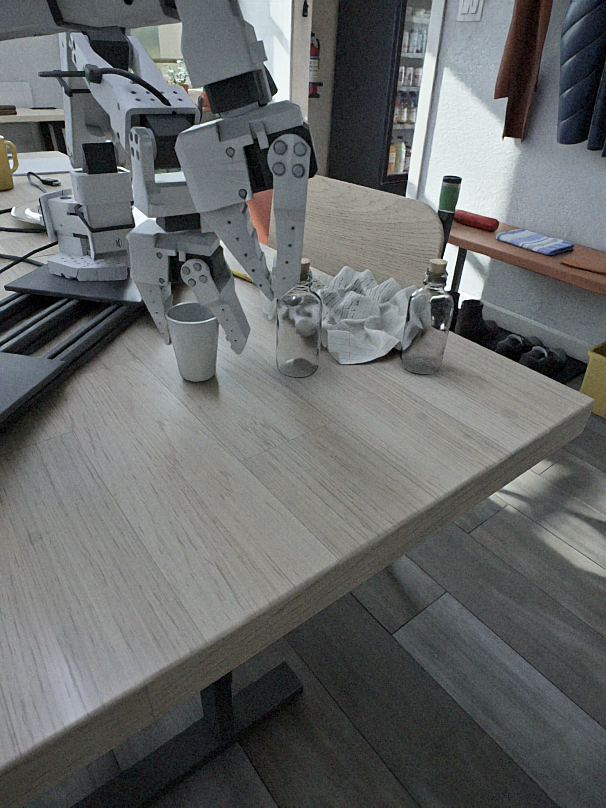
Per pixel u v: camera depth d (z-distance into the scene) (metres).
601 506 1.399
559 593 1.157
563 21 1.610
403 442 0.385
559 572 1.206
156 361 0.472
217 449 0.369
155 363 0.469
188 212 0.369
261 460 0.361
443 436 0.394
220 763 0.846
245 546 0.297
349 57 3.555
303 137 0.253
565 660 1.022
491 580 1.181
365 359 0.487
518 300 2.245
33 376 0.392
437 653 1.026
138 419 0.396
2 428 0.370
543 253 1.786
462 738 0.894
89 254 0.587
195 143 0.252
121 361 0.469
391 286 0.581
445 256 2.478
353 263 0.914
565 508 1.387
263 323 0.549
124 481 0.338
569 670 1.005
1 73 2.587
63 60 0.420
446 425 0.406
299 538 0.303
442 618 1.093
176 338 0.416
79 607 0.259
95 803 0.762
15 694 0.222
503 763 0.862
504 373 0.480
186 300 0.593
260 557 0.291
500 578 1.186
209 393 0.430
